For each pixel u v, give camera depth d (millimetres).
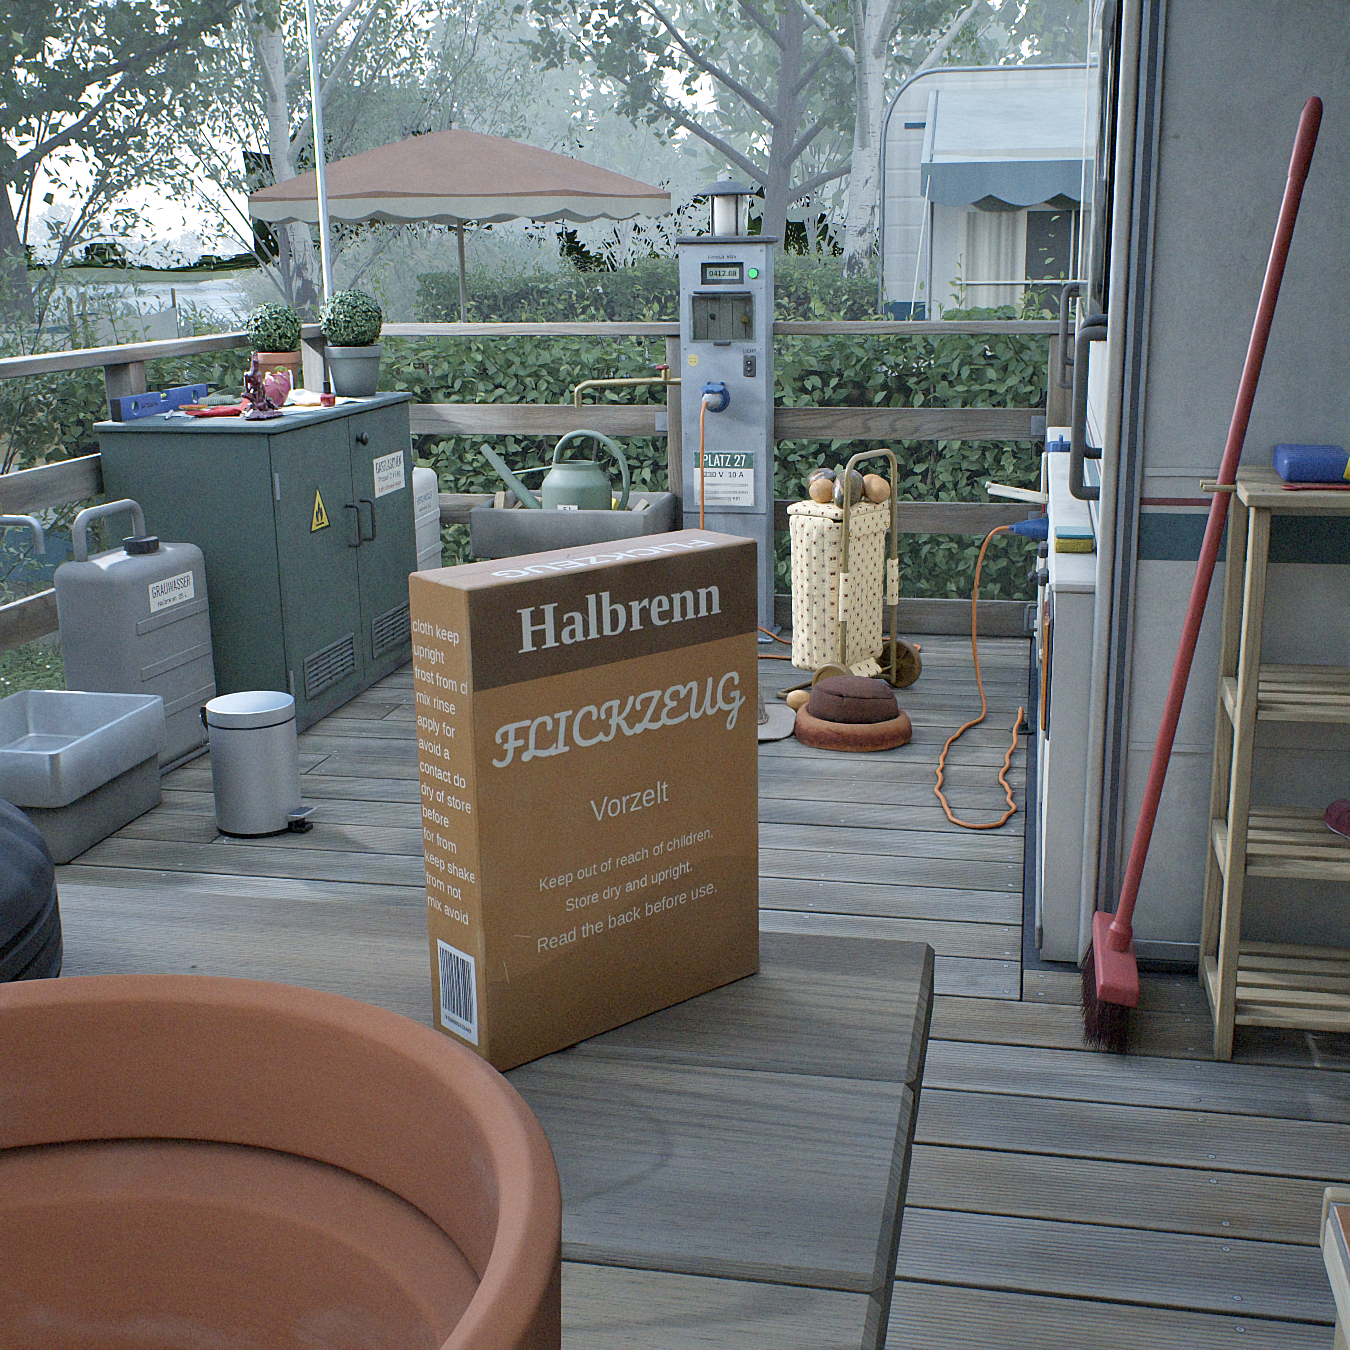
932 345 6525
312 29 4785
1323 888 2560
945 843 3214
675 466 4920
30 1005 273
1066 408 4659
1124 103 2332
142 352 4011
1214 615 2492
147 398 3979
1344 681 2360
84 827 3217
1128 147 2345
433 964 550
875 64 17355
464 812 518
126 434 3838
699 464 4760
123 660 3545
